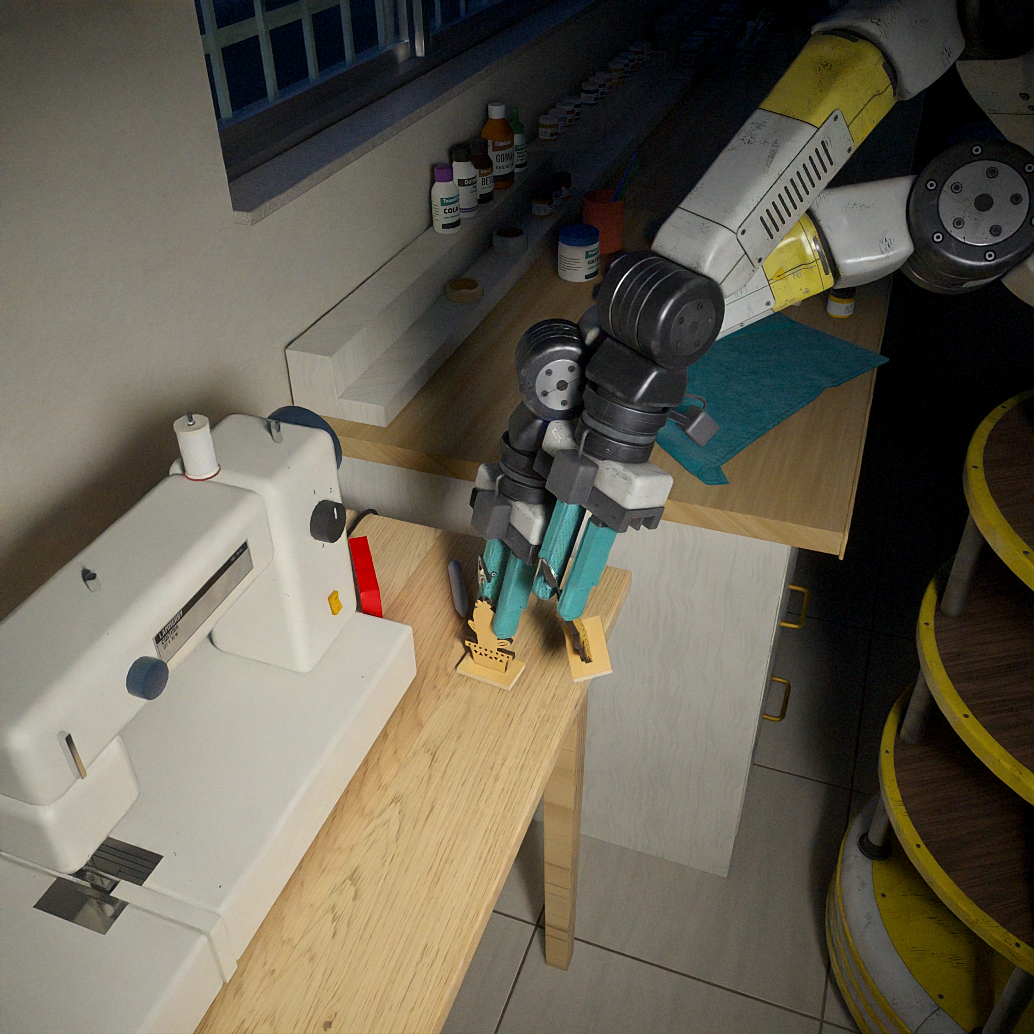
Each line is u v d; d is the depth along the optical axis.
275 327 1.399
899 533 2.442
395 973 0.774
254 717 0.888
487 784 0.917
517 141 1.972
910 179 0.785
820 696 2.019
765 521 1.236
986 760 1.055
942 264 0.774
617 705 1.547
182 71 1.120
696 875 1.697
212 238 1.229
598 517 0.802
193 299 1.218
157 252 1.140
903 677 2.056
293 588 0.860
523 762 0.936
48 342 1.014
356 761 0.915
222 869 0.764
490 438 1.394
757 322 1.636
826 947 1.589
